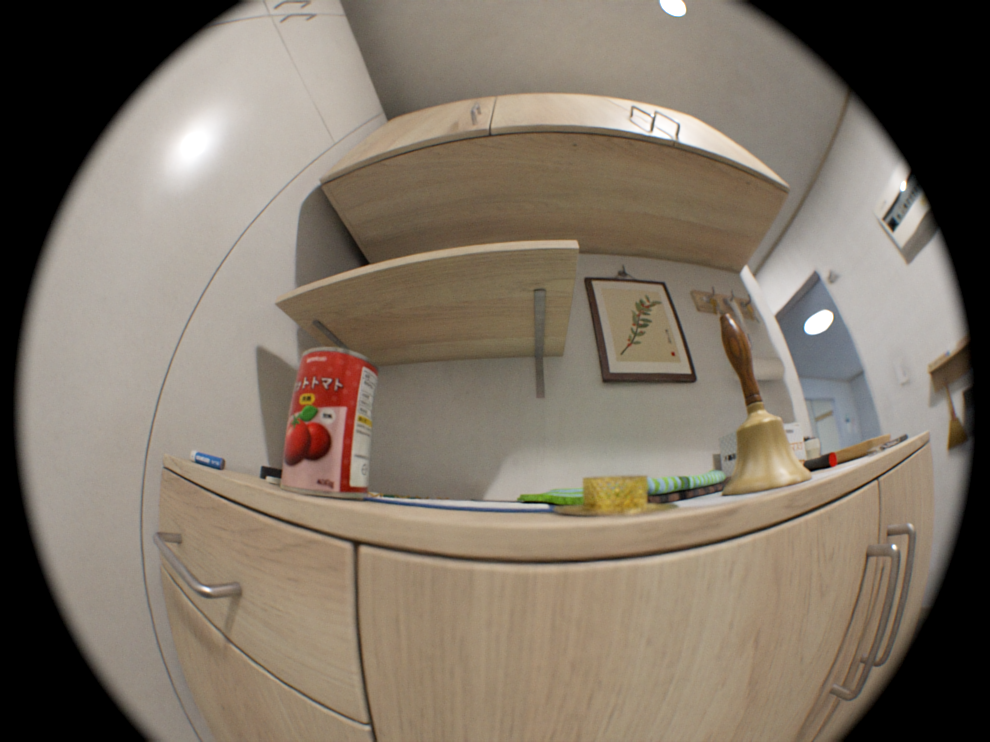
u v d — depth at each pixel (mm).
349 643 92
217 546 117
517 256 303
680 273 578
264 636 93
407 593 100
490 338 487
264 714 64
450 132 343
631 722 60
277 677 84
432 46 368
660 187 395
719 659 63
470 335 479
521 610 92
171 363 200
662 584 86
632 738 54
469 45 380
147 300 136
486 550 103
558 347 507
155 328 161
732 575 79
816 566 63
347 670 86
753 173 256
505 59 451
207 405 273
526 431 501
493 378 545
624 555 95
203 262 221
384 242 599
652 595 86
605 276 598
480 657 86
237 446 333
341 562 108
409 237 592
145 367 153
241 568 110
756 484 124
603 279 575
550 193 469
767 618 64
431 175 428
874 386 403
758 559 78
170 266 161
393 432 537
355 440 183
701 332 515
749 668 54
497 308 405
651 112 382
